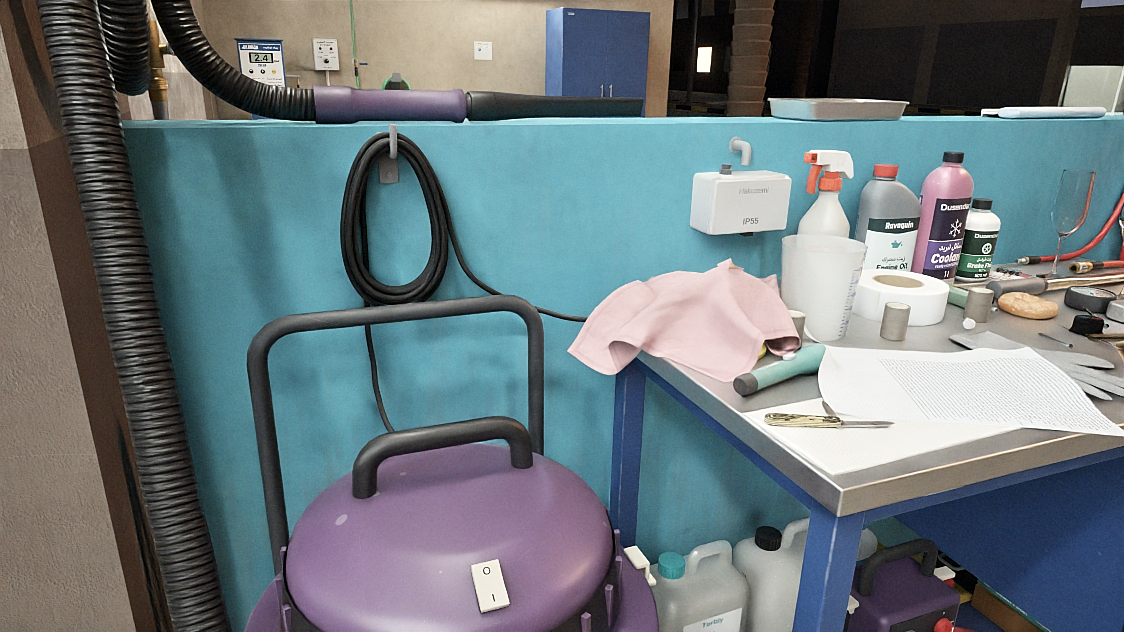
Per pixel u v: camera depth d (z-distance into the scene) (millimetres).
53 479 792
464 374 1189
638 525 1436
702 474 1455
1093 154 1579
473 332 1171
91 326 837
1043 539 1224
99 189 642
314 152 997
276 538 992
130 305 654
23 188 698
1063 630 1207
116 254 648
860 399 890
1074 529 1172
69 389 769
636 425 1251
